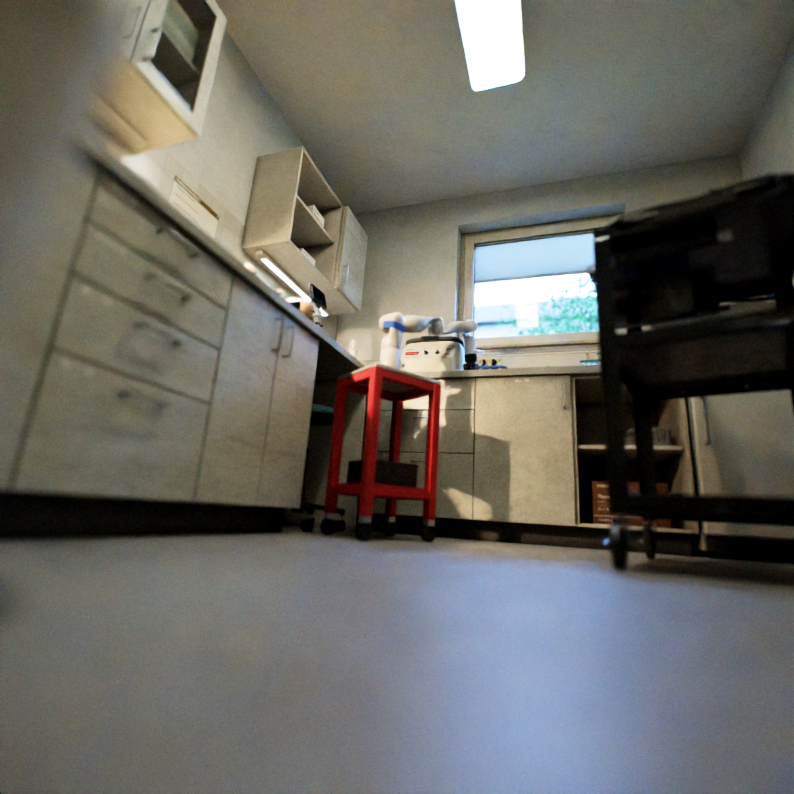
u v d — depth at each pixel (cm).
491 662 35.6
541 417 232.2
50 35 20.0
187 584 59.2
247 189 253.9
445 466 241.2
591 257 320.7
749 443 199.0
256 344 163.0
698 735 24.7
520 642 42.0
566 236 330.2
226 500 145.8
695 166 302.5
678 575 113.4
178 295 128.6
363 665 33.0
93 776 17.4
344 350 228.6
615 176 318.9
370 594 61.4
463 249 355.7
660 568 130.6
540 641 42.8
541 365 293.3
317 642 37.8
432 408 203.1
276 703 25.6
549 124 284.6
